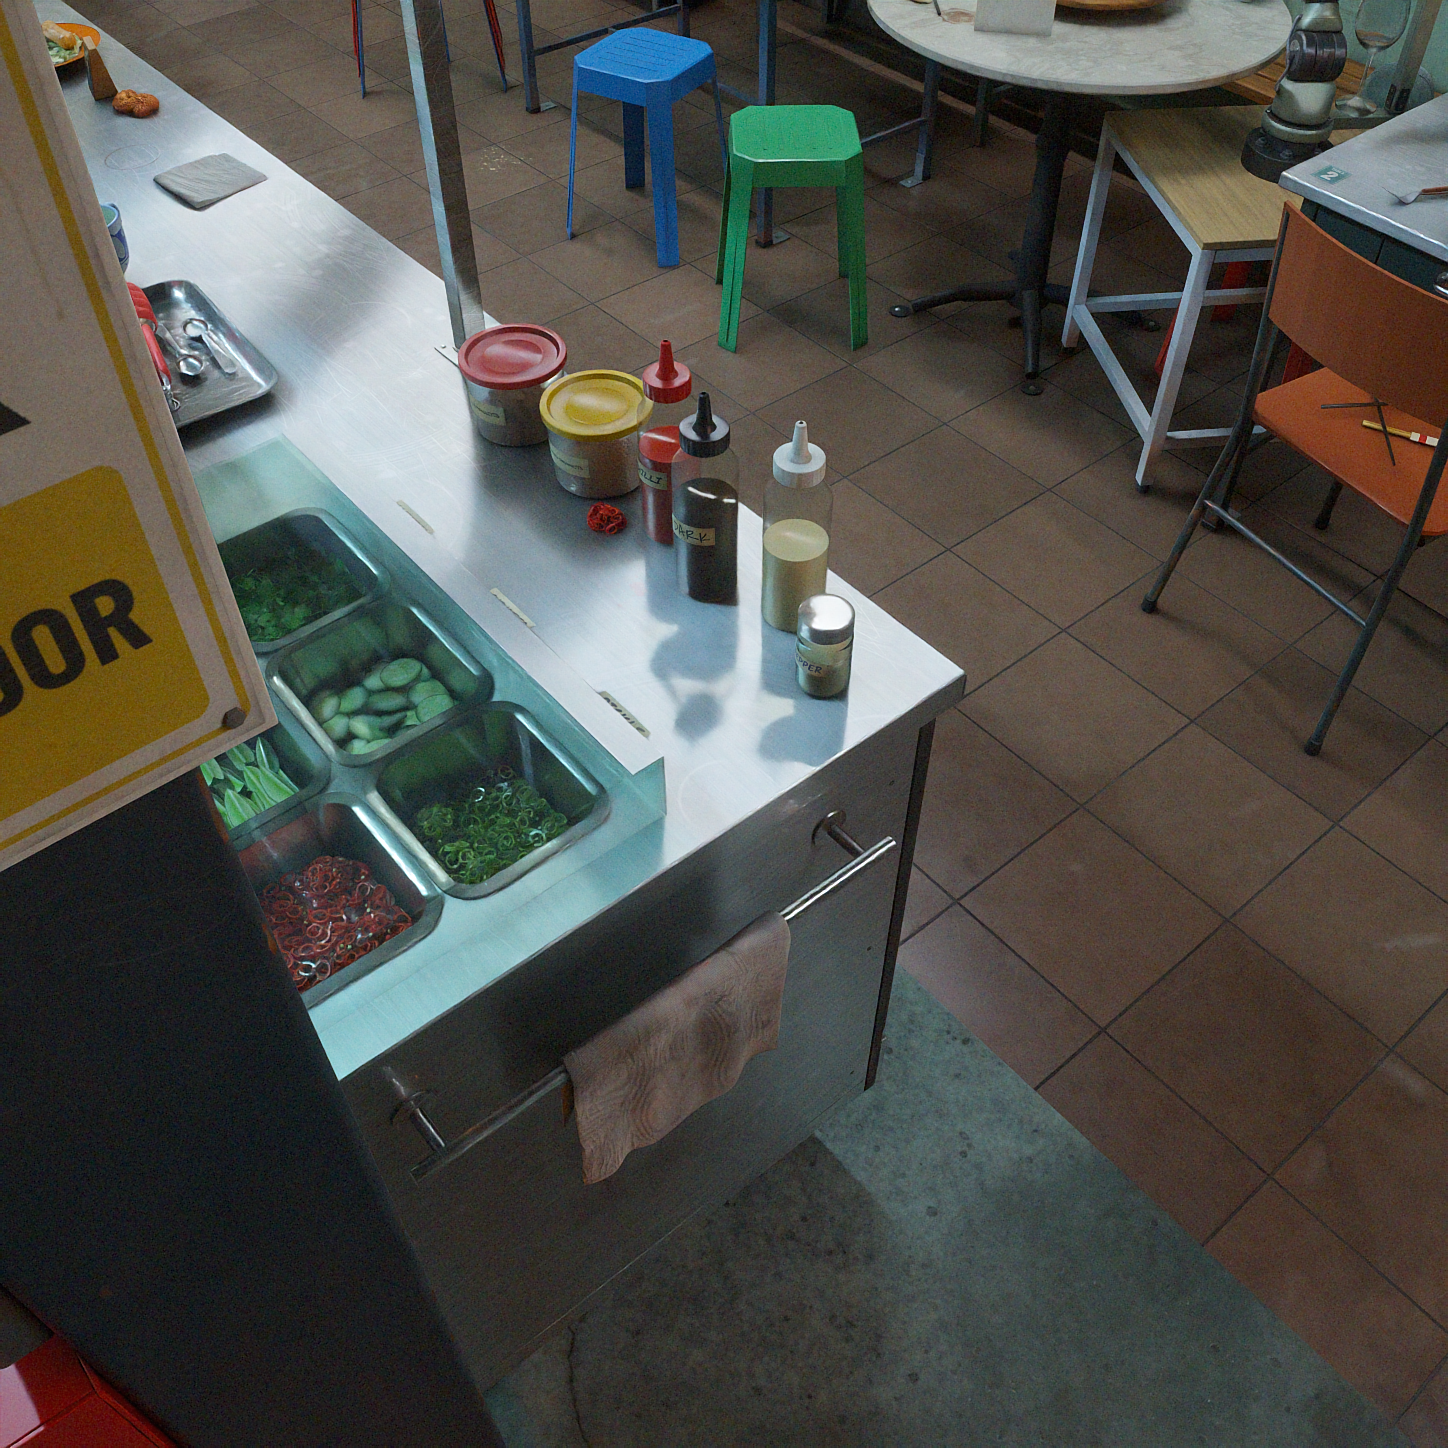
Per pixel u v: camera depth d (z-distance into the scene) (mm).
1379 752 2376
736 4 4664
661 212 3383
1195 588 2659
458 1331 1392
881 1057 1752
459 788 1233
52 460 310
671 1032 1143
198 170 1918
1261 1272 1774
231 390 1557
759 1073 1511
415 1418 801
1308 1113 1924
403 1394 768
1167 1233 1812
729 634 1286
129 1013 441
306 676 1291
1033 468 2912
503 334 1480
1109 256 3507
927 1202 1845
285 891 1153
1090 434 2993
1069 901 2172
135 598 347
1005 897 2178
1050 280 3426
